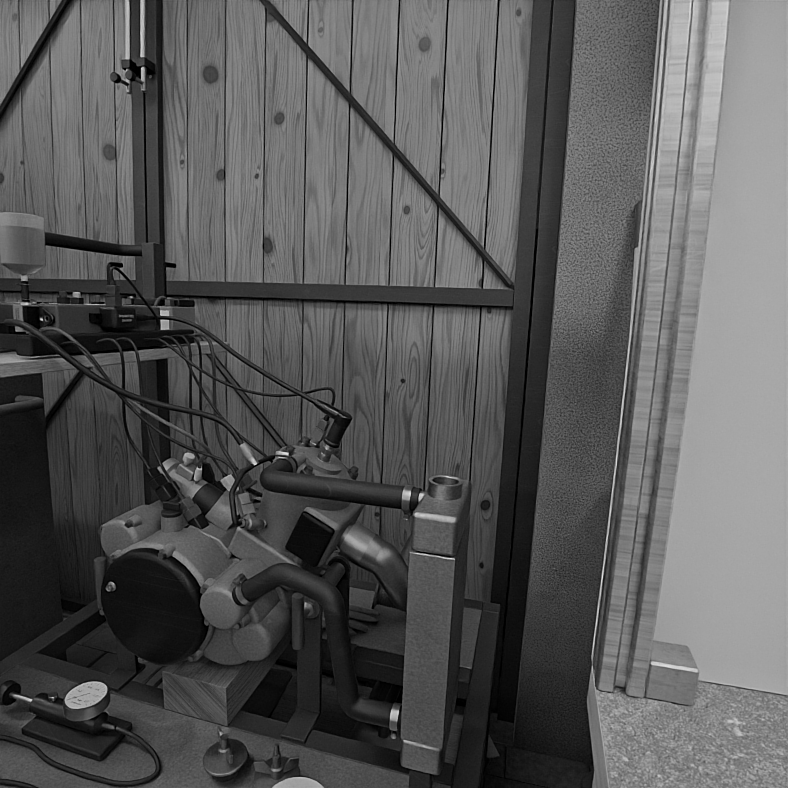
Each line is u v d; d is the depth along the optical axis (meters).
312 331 1.340
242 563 0.697
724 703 0.317
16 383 1.059
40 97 1.448
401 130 1.209
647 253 0.285
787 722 0.301
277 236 1.326
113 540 0.696
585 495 1.106
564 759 1.207
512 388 1.211
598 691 0.327
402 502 0.564
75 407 1.577
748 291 0.298
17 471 1.076
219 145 1.330
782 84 0.278
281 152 1.290
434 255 1.233
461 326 1.242
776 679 0.324
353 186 1.257
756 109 0.283
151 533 0.715
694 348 0.310
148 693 0.755
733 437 0.311
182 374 1.460
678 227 0.283
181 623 0.660
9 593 1.073
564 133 1.084
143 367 1.464
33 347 0.624
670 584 0.334
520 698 1.214
